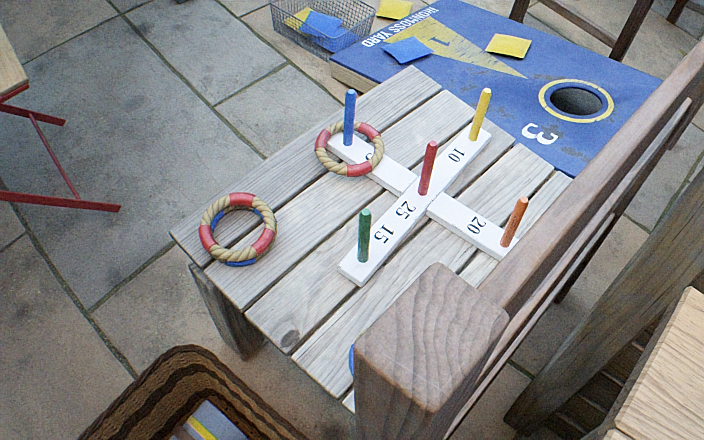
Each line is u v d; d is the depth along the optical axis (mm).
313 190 850
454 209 914
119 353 871
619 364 885
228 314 842
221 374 789
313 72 1545
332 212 841
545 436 1156
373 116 995
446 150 986
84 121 1116
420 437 234
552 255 326
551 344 1309
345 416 1014
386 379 204
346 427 1001
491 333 232
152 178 1128
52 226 934
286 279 740
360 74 1485
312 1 1698
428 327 221
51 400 741
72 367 800
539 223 310
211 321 1006
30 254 871
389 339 211
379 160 900
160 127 1217
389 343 210
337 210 847
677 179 1858
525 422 1083
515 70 1609
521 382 1219
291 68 1521
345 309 752
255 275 722
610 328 749
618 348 768
